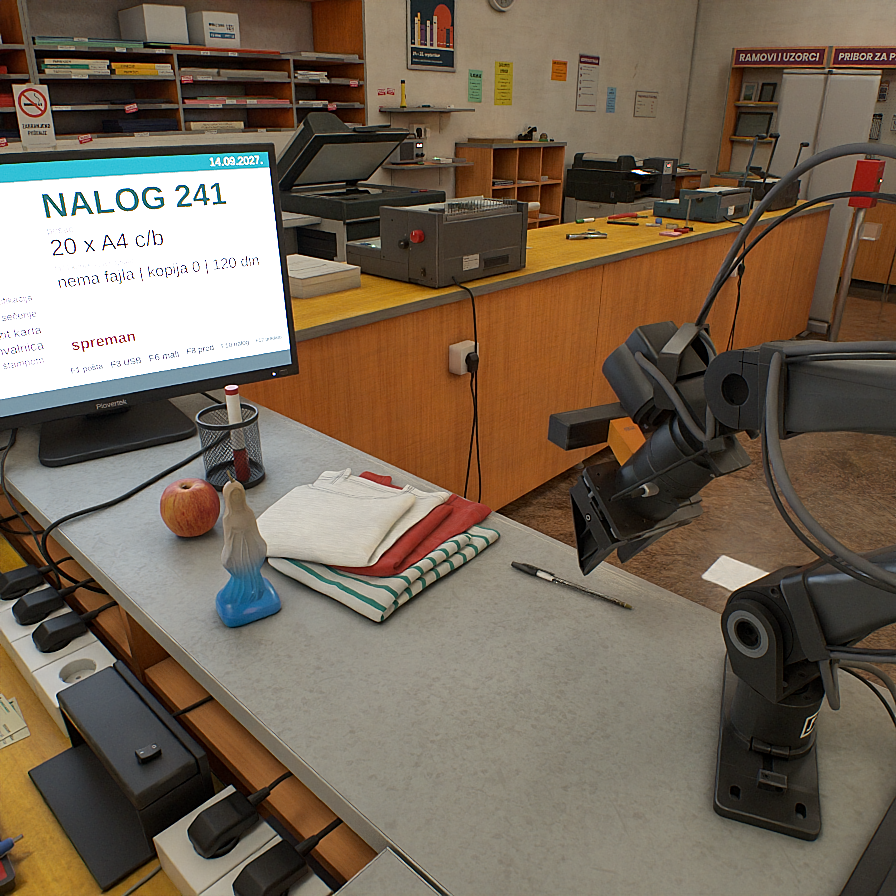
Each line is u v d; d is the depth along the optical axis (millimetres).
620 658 671
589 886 467
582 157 5759
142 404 1205
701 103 7070
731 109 6734
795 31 6282
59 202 959
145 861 627
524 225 2240
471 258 2105
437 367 2080
